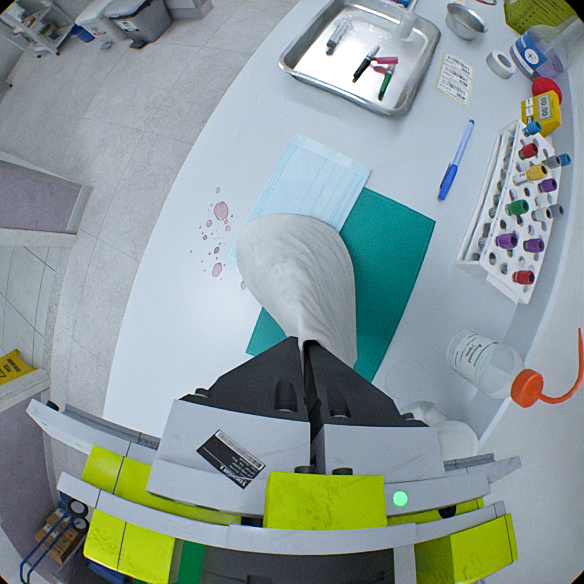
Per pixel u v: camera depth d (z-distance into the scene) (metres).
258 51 0.284
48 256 1.216
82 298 1.226
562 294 0.231
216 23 1.028
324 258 0.206
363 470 0.069
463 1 0.238
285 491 0.052
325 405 0.092
